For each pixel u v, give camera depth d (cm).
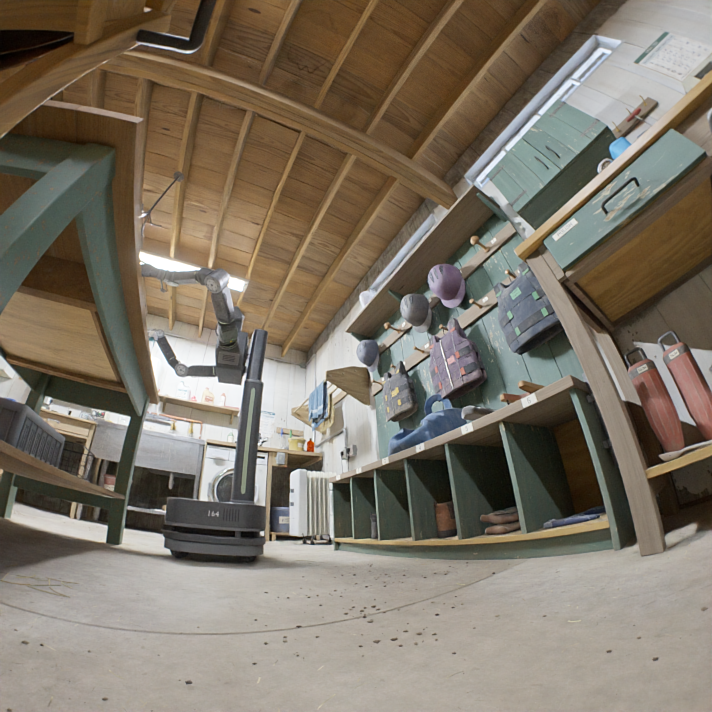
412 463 124.0
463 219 160.2
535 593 37.7
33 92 12.1
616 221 51.7
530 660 18.3
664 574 24.1
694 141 32.5
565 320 64.0
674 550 30.4
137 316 82.6
